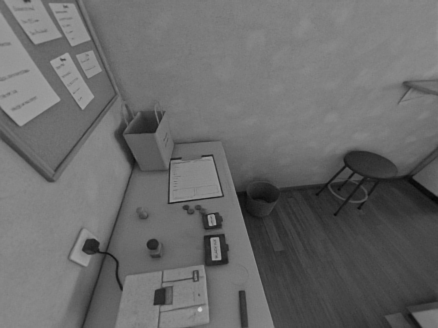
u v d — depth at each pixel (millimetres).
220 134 1145
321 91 1021
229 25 748
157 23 713
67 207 468
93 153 608
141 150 821
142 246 627
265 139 1225
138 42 749
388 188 1748
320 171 1575
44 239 392
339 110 1132
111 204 689
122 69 812
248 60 854
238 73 891
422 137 1425
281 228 1423
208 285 540
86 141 577
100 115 650
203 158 992
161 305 422
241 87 943
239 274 562
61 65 488
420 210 1558
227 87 934
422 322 932
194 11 701
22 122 354
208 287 536
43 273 381
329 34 820
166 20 710
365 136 1332
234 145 1227
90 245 492
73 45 543
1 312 299
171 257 600
